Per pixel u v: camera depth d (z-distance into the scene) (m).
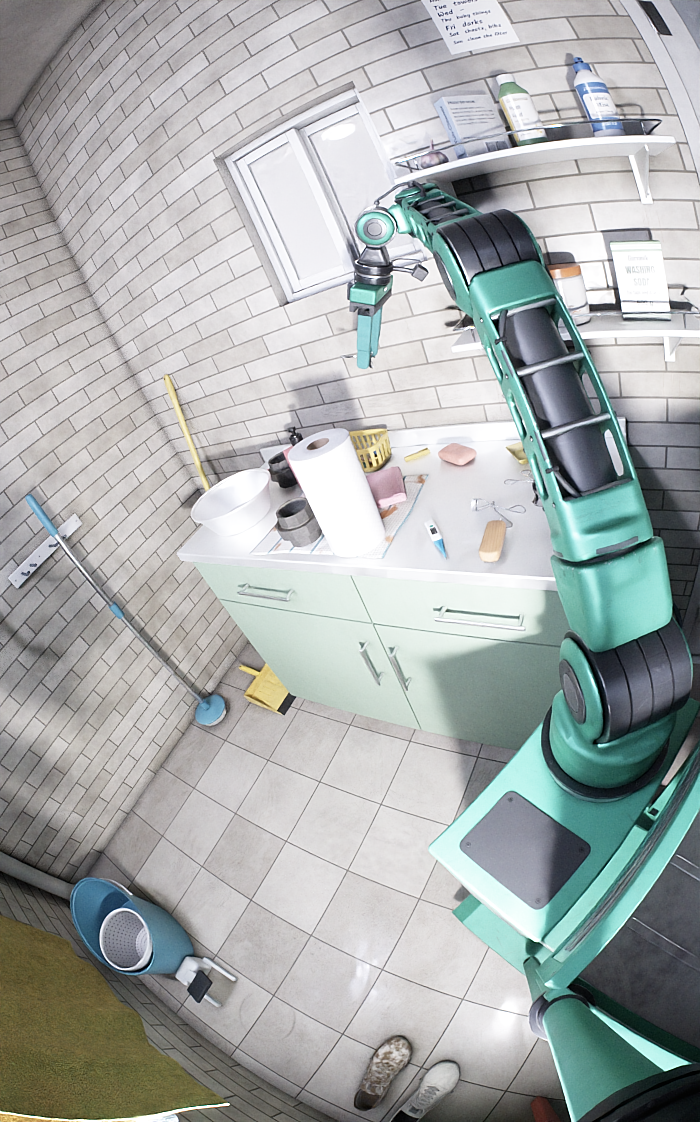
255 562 1.028
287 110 0.623
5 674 1.144
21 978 0.188
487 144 0.488
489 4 0.269
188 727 1.816
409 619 0.938
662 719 0.349
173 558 1.744
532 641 0.799
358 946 0.908
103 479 1.451
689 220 0.453
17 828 1.095
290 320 1.073
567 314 0.320
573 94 0.381
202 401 1.445
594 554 0.326
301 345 1.118
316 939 0.956
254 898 1.116
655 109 0.313
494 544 0.706
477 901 0.822
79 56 0.498
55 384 1.239
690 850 0.282
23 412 1.156
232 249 0.971
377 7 0.347
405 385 1.069
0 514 1.129
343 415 1.229
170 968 0.853
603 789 0.406
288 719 1.676
